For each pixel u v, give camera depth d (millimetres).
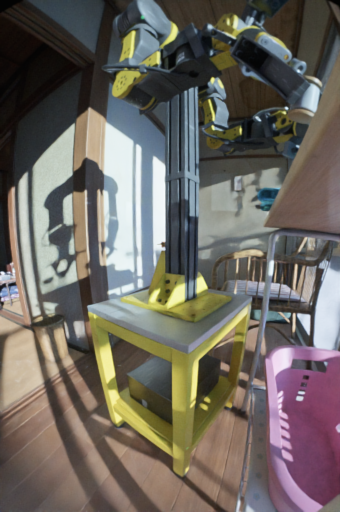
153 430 464
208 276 2577
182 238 420
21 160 948
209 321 373
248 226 2192
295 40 574
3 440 445
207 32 82
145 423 474
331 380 414
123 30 182
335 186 118
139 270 1382
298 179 123
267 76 105
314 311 737
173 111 339
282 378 465
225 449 513
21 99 807
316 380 441
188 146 368
